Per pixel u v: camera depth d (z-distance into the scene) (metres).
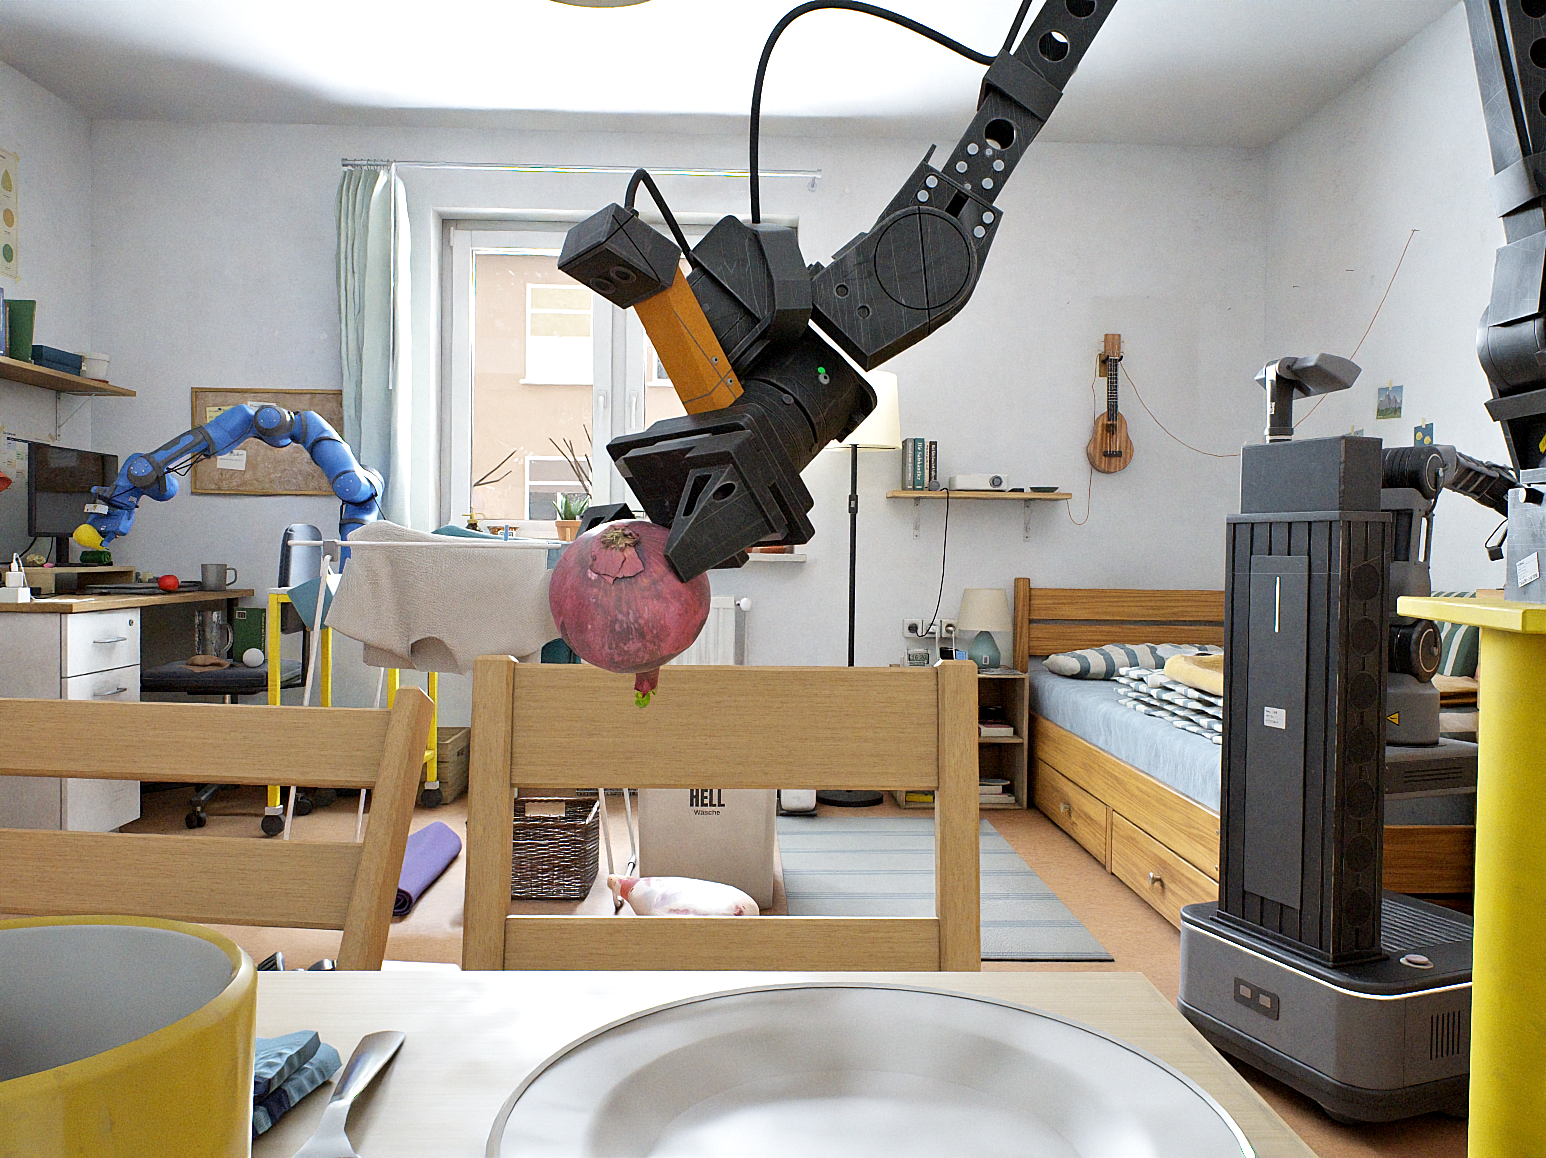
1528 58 0.627
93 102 4.268
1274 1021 1.969
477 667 0.854
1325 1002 1.872
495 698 0.852
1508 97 0.621
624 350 4.676
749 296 0.603
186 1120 0.170
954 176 0.617
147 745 0.891
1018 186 4.550
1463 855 2.548
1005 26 3.556
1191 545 4.603
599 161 4.498
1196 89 4.017
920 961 0.846
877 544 4.564
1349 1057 1.837
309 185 4.466
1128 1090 0.342
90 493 4.088
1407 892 2.547
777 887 3.194
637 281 0.561
